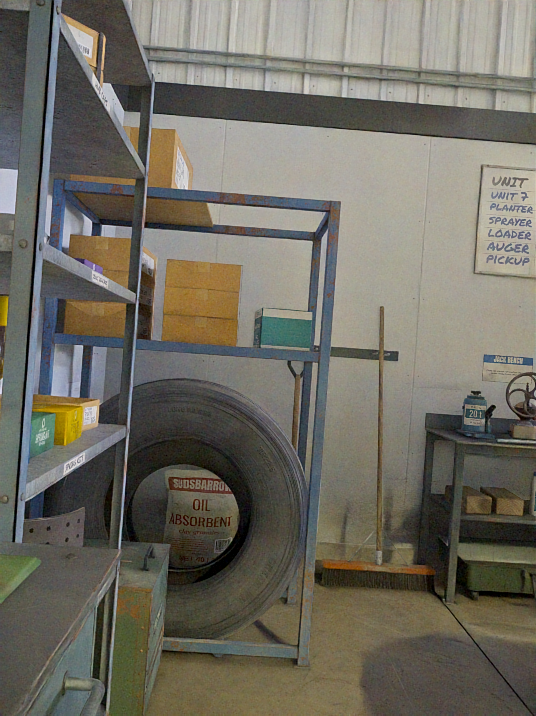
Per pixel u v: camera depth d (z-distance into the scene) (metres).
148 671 1.907
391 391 3.676
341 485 3.670
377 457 3.675
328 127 3.659
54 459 1.186
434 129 3.659
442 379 3.684
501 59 3.670
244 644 2.355
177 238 3.645
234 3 3.631
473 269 3.688
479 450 3.109
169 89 3.621
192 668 2.285
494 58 3.690
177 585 2.446
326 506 3.668
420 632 2.742
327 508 3.668
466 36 3.666
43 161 0.925
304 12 3.662
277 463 2.399
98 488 2.397
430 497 3.572
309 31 3.642
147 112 1.795
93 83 1.174
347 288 3.670
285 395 3.661
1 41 1.020
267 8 3.657
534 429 3.359
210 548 3.308
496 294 3.691
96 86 1.196
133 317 1.794
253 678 2.246
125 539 2.703
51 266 1.051
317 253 2.944
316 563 3.577
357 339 3.671
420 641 2.651
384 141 3.674
